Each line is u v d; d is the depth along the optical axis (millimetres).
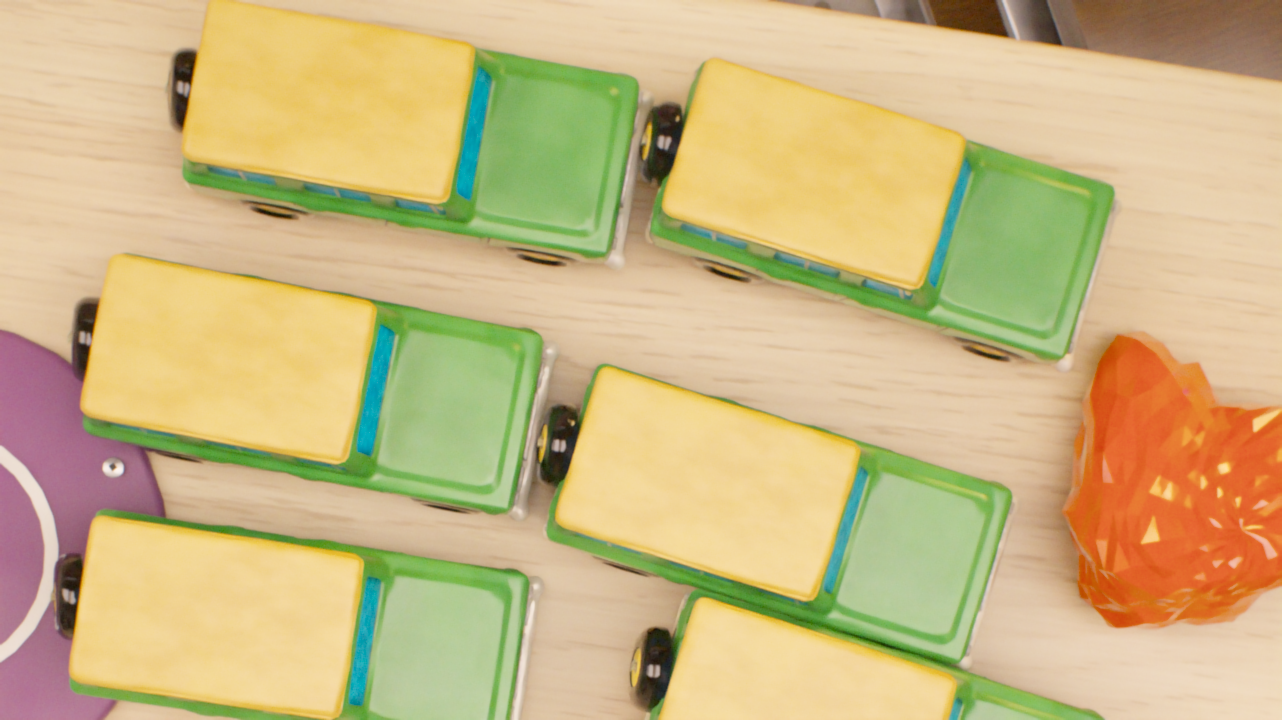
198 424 637
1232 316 683
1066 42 1228
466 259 683
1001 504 653
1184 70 686
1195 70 686
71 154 684
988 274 653
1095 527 648
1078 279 654
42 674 676
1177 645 680
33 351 679
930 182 638
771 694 634
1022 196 654
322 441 636
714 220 638
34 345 679
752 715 634
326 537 681
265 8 640
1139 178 684
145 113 685
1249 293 683
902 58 685
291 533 681
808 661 635
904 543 651
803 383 682
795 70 685
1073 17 1202
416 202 642
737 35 685
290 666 634
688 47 685
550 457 648
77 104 685
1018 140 684
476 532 681
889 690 634
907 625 650
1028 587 680
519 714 664
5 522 677
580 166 654
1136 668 680
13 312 683
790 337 683
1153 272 683
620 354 682
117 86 685
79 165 684
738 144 639
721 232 640
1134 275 683
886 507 651
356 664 641
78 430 678
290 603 634
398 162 639
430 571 652
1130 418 653
